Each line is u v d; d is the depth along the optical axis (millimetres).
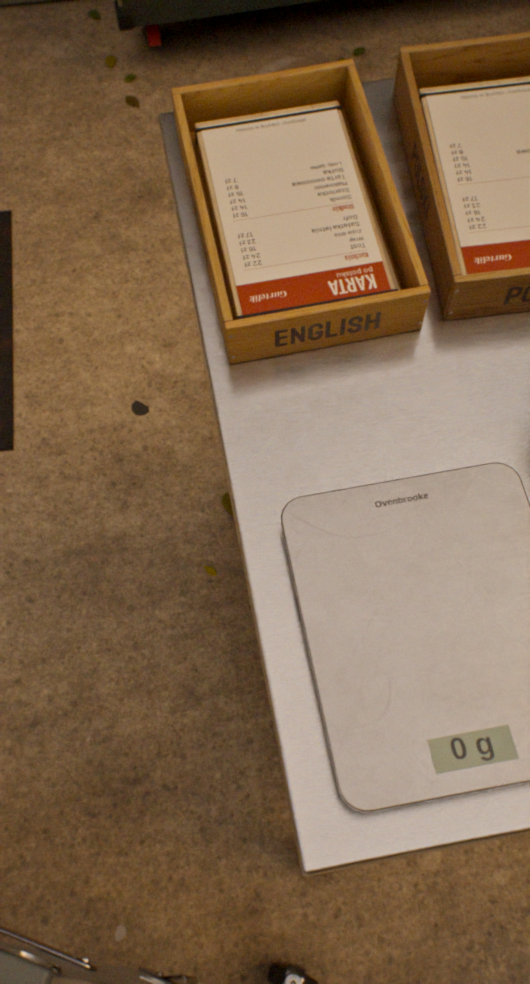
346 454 775
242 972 1415
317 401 798
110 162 2124
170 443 1809
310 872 637
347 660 676
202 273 858
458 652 678
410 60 906
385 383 804
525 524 721
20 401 1855
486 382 803
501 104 910
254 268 821
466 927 1437
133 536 1725
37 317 1943
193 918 1447
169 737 1565
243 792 1525
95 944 1434
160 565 1699
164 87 2222
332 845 643
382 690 666
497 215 852
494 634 683
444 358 815
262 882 1467
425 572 705
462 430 783
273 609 717
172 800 1521
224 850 1487
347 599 696
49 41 2288
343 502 731
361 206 849
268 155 877
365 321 797
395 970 1414
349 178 864
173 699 1592
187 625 1649
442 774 641
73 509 1750
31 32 2301
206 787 1529
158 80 2231
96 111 2191
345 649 680
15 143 2150
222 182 864
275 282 814
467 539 716
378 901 1454
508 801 654
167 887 1466
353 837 645
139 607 1665
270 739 1561
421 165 857
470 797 656
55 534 1729
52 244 2025
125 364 1890
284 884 1465
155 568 1697
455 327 828
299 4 2334
